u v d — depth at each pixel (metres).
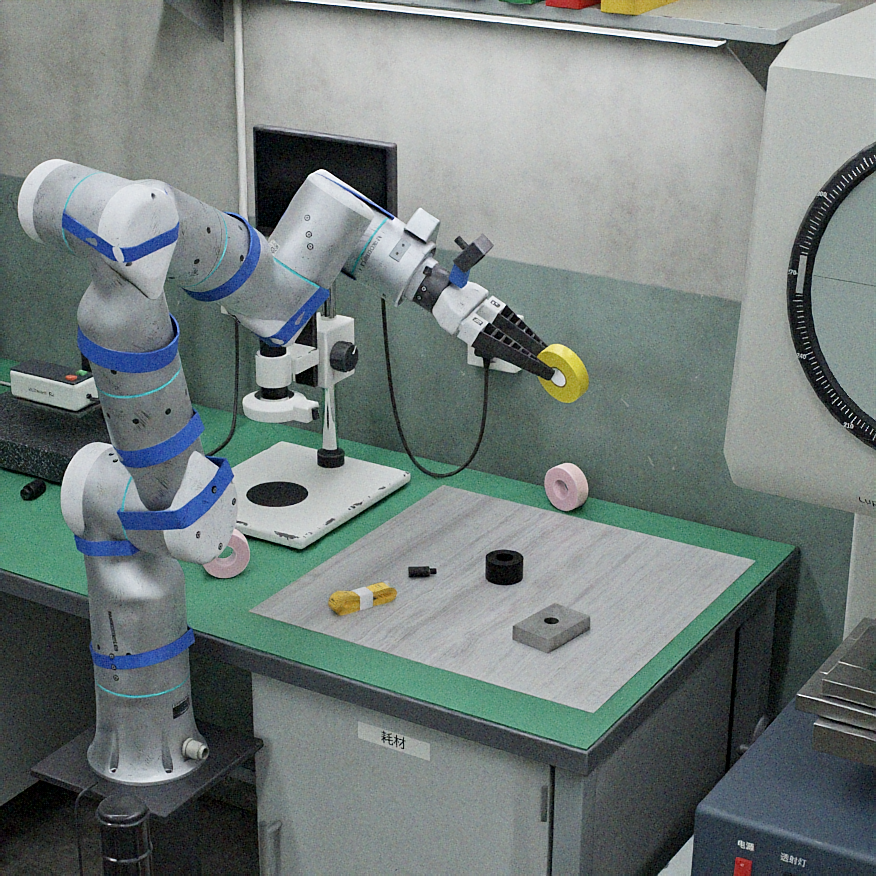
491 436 3.139
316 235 2.513
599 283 2.945
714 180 2.791
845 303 2.074
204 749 2.567
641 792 2.717
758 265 2.125
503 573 2.765
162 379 2.289
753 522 2.934
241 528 2.912
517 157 2.951
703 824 2.300
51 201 2.216
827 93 2.053
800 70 2.064
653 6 2.545
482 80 2.941
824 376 2.089
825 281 2.082
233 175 3.248
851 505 2.147
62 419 3.204
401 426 3.228
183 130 3.274
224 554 2.868
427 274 2.600
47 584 2.781
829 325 2.087
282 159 2.964
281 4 3.089
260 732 2.684
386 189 2.882
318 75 3.095
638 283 2.910
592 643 2.610
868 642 2.357
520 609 2.703
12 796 3.463
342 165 2.910
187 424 2.347
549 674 2.532
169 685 2.524
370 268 2.605
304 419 2.911
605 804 2.612
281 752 2.675
